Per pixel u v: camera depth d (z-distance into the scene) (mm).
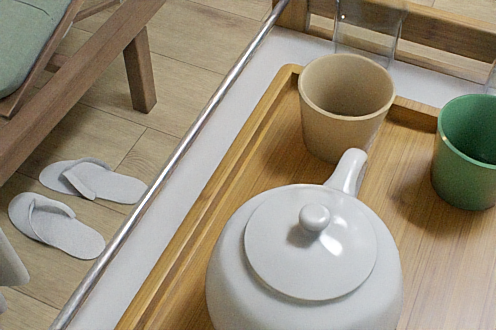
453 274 432
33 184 1418
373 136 472
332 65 488
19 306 1227
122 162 1463
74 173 1433
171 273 418
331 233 323
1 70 1100
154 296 402
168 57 1698
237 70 508
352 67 489
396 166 492
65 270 1280
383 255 335
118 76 1648
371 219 350
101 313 418
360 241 326
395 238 450
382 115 450
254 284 322
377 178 484
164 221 466
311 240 320
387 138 511
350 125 445
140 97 1520
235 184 479
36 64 1166
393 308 333
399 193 475
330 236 322
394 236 451
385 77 471
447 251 443
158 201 477
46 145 1492
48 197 1396
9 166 1111
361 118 440
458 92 558
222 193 466
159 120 1550
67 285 1258
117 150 1486
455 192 452
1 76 1099
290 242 320
